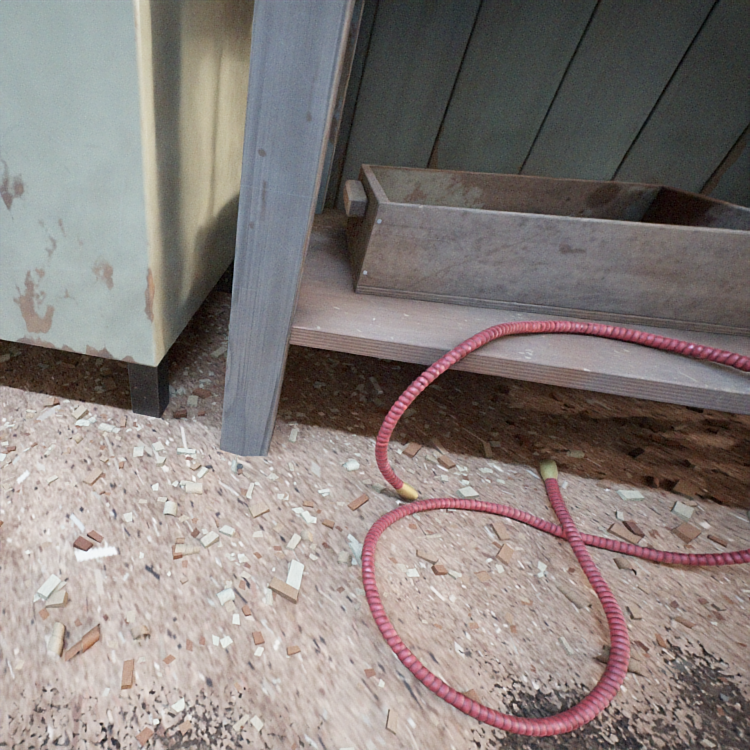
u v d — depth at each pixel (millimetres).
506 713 314
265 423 466
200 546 394
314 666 326
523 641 347
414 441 531
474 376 657
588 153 660
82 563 382
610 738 303
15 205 361
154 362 429
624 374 341
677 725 310
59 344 447
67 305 413
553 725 299
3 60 295
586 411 593
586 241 383
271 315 384
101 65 282
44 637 336
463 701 302
